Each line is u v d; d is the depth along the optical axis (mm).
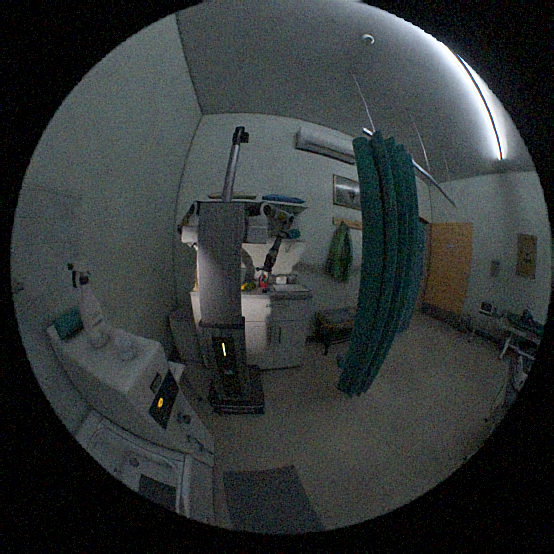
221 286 621
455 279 1634
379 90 631
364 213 749
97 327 176
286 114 1424
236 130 622
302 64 549
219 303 627
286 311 1263
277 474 251
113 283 531
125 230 636
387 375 1064
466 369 507
